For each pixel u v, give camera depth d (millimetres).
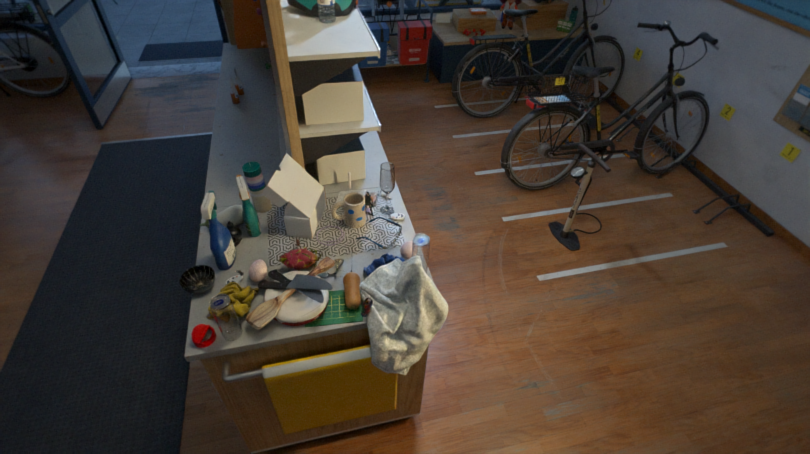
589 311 2540
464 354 2310
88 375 2152
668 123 3860
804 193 2878
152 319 2397
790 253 2945
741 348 2394
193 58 4870
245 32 2363
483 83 3964
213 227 1429
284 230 1676
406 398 1838
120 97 4147
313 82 1542
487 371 2244
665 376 2257
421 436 1998
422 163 3559
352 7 1742
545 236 2985
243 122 2240
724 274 2786
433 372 2230
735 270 2815
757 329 2489
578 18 4839
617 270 2780
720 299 2638
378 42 4092
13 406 2031
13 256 2695
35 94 4033
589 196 3319
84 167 3368
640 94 4126
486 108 4266
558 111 2982
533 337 2400
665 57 3792
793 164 2918
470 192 3306
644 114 4113
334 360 1377
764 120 3060
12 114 3891
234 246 1560
